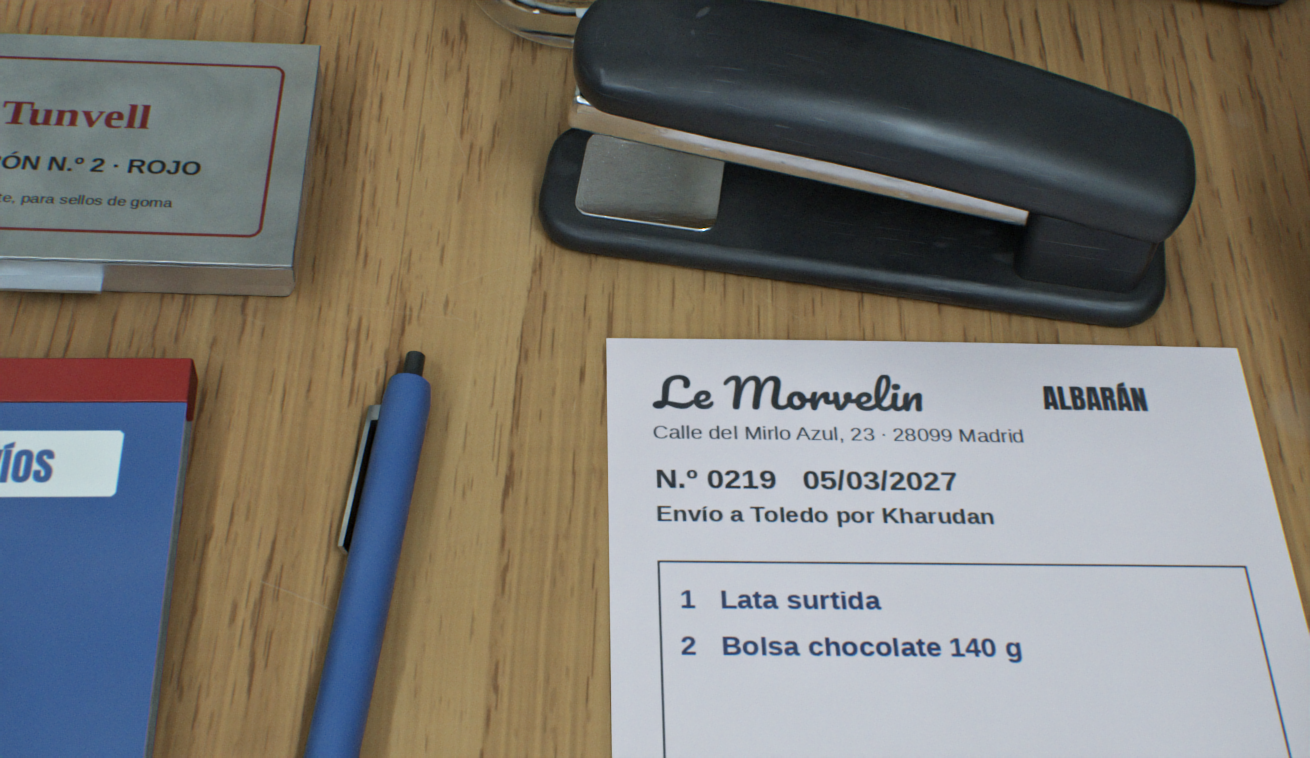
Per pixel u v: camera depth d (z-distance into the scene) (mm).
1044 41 501
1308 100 493
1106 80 494
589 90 411
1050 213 418
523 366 430
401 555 400
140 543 388
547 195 450
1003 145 409
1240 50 503
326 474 410
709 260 444
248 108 452
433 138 469
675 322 440
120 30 484
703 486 413
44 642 374
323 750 362
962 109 410
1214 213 469
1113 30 505
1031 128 412
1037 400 432
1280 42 506
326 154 464
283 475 410
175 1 491
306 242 447
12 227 427
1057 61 497
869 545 407
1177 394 435
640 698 383
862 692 387
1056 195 412
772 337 439
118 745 362
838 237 447
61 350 425
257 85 457
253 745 373
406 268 444
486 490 410
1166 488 420
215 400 420
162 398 409
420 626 390
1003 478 419
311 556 398
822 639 393
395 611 392
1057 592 403
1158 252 450
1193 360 441
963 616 399
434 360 430
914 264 443
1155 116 427
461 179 461
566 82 482
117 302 434
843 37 415
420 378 415
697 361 433
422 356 422
